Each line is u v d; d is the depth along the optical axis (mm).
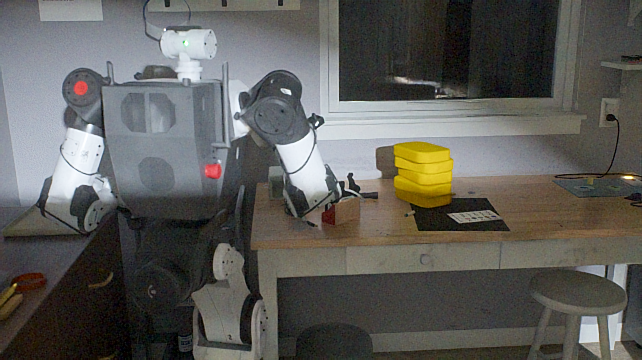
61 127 2314
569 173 2494
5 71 2249
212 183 1349
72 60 2254
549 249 1899
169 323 2052
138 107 1381
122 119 1345
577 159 2481
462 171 2462
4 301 1259
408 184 2089
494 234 1836
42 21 2213
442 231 1853
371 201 2151
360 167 2430
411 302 2596
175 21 2243
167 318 2047
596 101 2424
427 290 2586
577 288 2169
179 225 1408
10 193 2294
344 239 1809
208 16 2246
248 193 2427
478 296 2609
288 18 2266
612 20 2347
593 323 2679
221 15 2248
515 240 1846
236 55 2288
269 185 2161
